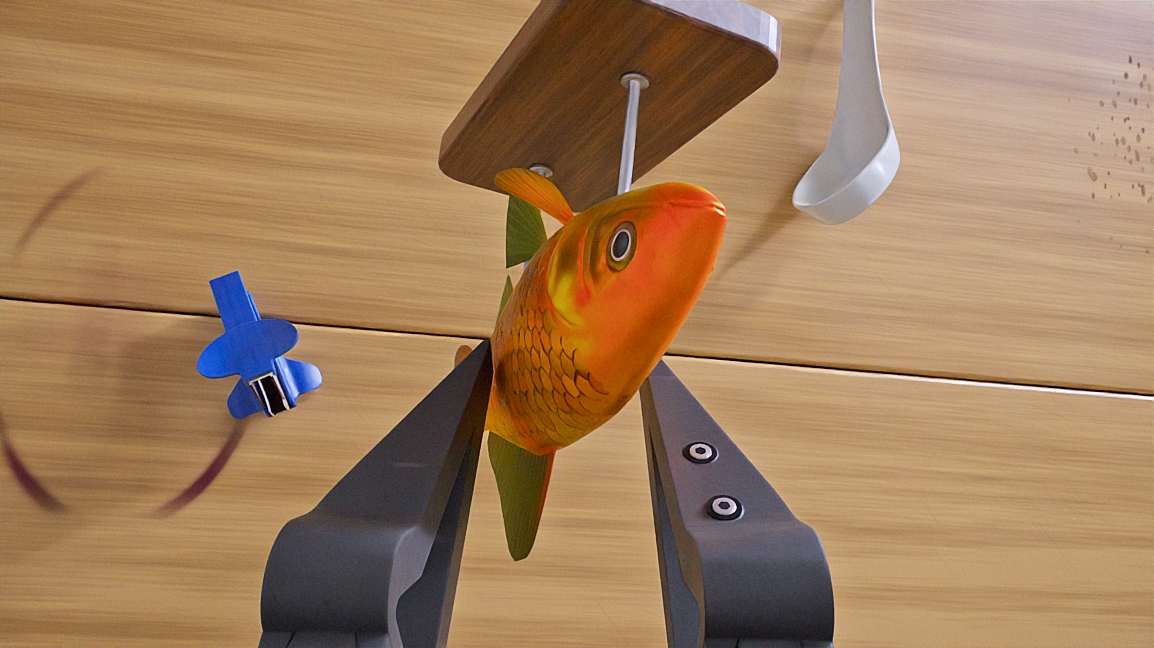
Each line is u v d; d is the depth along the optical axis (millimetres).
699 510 166
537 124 224
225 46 433
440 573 189
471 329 439
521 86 209
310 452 420
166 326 414
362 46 445
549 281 187
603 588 437
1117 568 488
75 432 403
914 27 502
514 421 205
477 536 429
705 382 458
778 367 466
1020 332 493
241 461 414
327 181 435
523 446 213
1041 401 491
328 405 424
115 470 404
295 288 427
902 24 501
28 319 404
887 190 488
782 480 460
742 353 463
